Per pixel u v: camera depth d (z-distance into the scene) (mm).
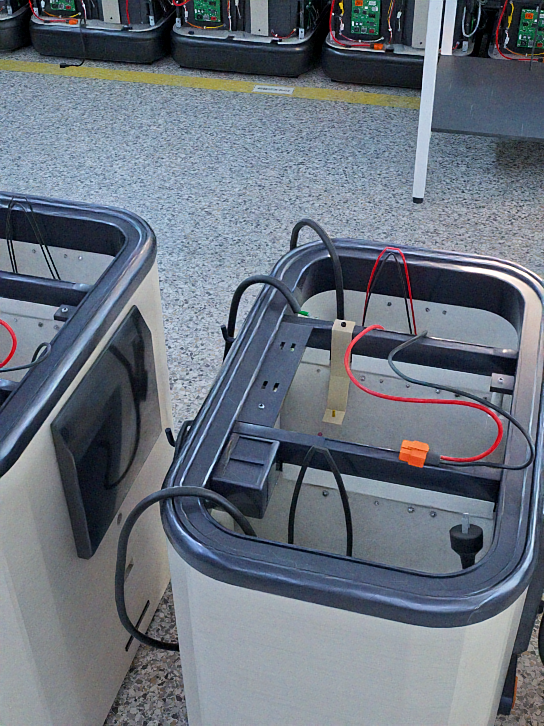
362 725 1044
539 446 1052
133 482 1403
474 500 1058
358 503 1119
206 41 3563
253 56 3544
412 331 1425
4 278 1350
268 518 1179
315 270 1370
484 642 949
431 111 2682
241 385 1153
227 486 1041
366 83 3543
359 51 3444
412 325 1418
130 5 3620
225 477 1042
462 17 3354
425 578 926
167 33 3710
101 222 1453
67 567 1285
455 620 901
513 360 1198
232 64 3587
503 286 1321
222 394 1132
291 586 926
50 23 3690
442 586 918
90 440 1224
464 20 3596
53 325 1383
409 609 900
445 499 1070
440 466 1053
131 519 1021
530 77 3016
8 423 1098
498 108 2841
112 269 1353
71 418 1188
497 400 1172
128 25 3653
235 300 1329
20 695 1287
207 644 1047
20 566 1167
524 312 1256
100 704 1500
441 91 2941
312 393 1327
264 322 1251
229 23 3581
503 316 1345
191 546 956
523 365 1175
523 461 1047
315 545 1186
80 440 1197
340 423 1282
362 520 1135
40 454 1150
